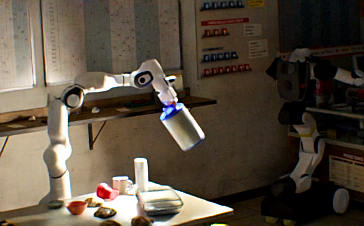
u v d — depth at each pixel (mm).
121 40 6001
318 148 6370
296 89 6062
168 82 4422
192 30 6383
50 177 4402
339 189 6339
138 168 4472
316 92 7084
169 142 6381
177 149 6434
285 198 6084
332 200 6335
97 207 4201
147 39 6132
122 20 5985
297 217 6050
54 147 4331
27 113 5626
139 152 6229
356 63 7018
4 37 5460
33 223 3954
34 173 5731
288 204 6067
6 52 5482
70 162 5890
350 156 6466
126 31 6016
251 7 6691
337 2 7272
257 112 6873
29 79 5607
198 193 6608
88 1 5802
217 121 6634
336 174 6629
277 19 6884
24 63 5570
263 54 6825
